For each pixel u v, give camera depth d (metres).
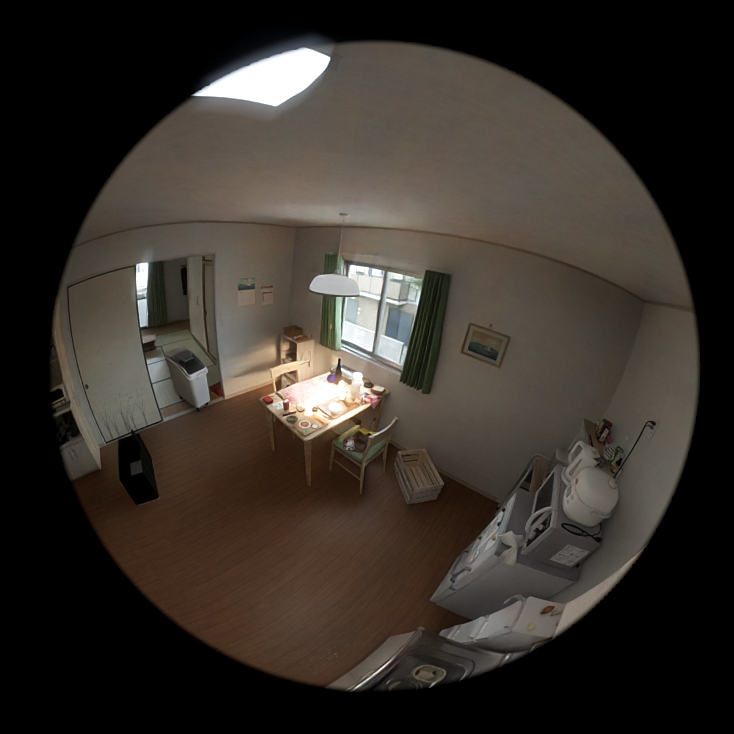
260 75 0.105
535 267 1.544
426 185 0.778
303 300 3.275
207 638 0.521
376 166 0.659
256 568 1.307
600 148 0.146
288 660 0.621
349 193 1.072
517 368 1.844
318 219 2.155
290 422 1.982
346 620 1.069
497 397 2.012
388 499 2.186
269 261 2.931
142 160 0.268
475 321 1.974
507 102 0.175
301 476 2.272
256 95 0.153
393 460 2.689
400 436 2.827
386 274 2.440
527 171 0.411
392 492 2.271
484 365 2.022
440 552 1.686
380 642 0.908
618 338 1.238
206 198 1.030
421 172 0.651
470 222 1.236
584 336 1.431
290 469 2.323
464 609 1.039
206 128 0.277
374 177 0.780
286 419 2.002
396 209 1.322
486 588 0.888
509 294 1.736
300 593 1.214
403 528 1.900
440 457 2.550
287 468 2.326
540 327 1.647
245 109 0.250
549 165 0.328
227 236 2.321
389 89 0.226
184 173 0.538
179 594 0.775
